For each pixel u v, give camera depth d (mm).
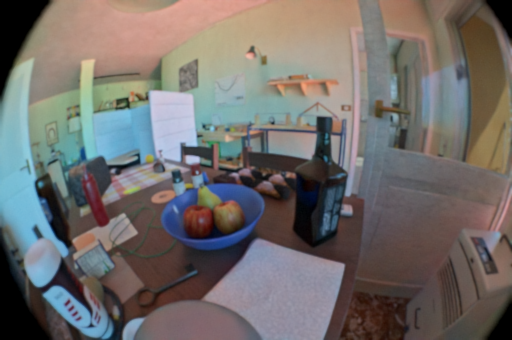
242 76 2261
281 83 1829
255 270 284
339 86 1685
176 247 335
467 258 252
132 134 2036
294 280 257
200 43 2464
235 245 356
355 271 263
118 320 125
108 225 365
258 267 291
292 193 592
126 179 744
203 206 379
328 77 1711
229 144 2809
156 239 351
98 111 3292
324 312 192
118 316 129
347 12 1259
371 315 619
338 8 1285
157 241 345
